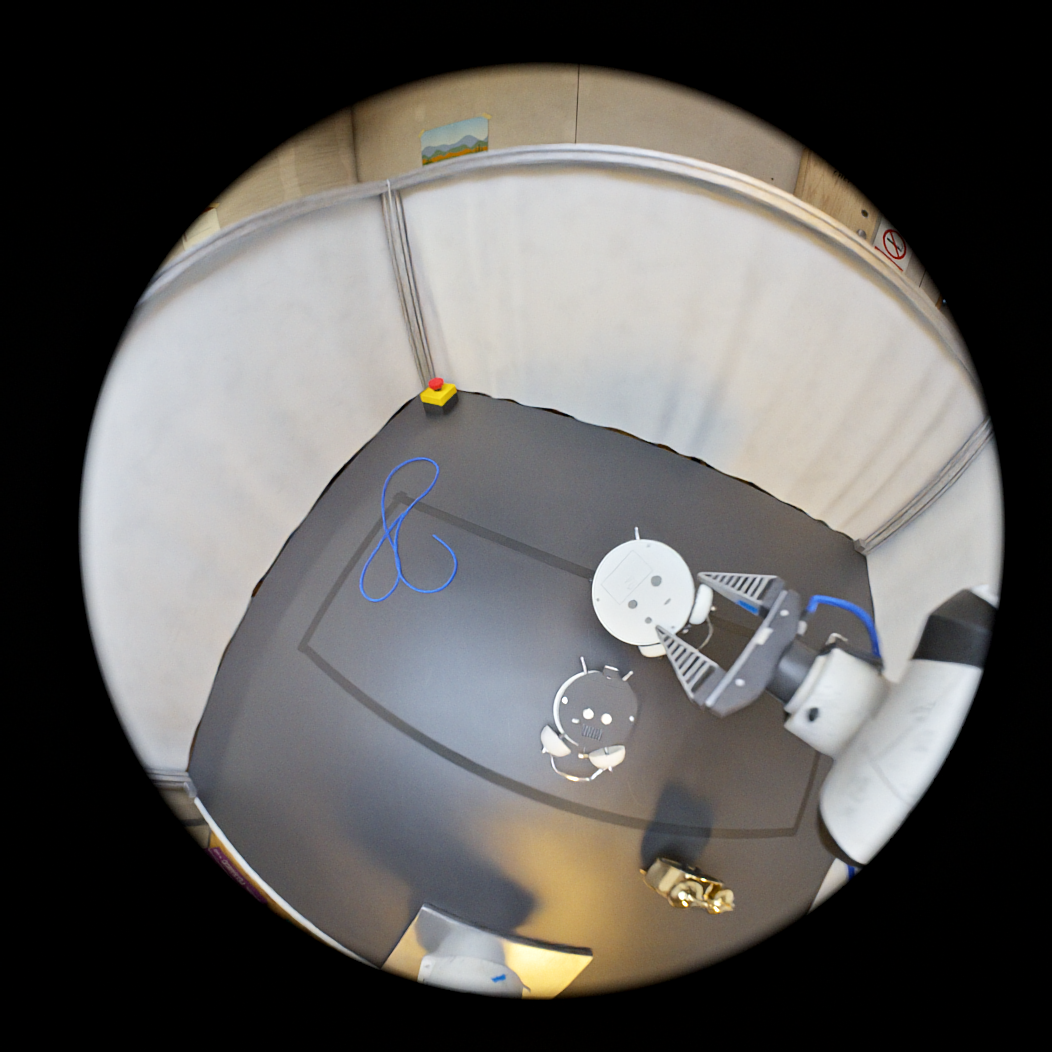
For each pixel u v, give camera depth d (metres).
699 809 0.284
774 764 0.303
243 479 0.367
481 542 0.520
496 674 0.406
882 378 0.252
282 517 0.485
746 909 0.137
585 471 0.609
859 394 0.306
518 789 0.317
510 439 0.656
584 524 0.542
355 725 0.346
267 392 0.357
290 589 0.454
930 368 0.153
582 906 0.202
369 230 0.344
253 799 0.220
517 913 0.193
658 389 0.549
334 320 0.413
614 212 0.293
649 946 0.129
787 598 0.225
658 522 0.548
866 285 0.163
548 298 0.480
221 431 0.290
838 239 0.131
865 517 0.473
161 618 0.214
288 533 0.513
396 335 0.589
